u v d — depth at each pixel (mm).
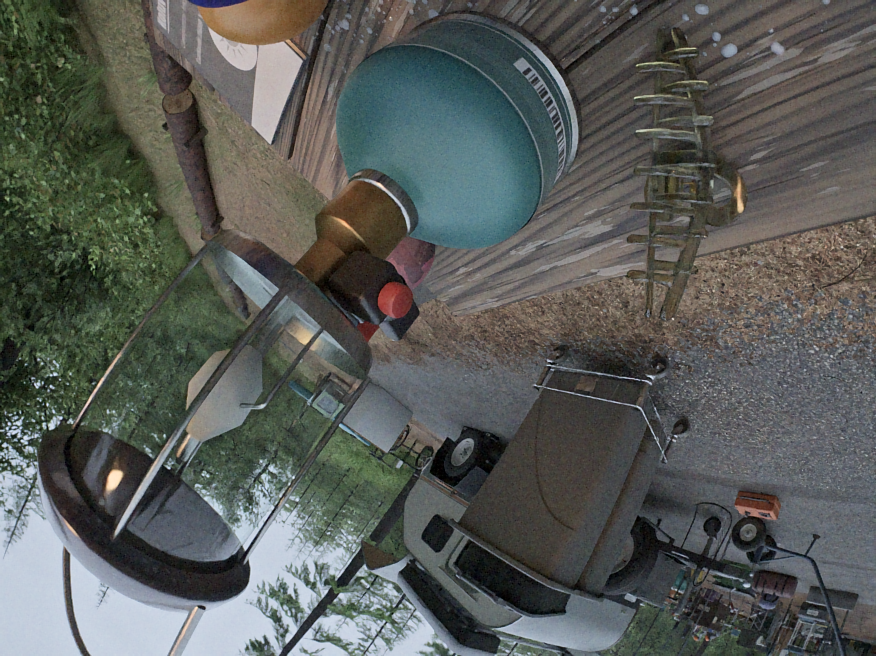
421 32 129
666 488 2504
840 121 86
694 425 1573
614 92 137
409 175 135
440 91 118
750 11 79
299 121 283
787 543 2104
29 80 1214
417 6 145
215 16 114
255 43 139
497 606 2563
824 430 1034
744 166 128
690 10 92
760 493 1720
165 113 1505
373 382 5863
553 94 139
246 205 2537
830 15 61
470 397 3287
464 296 368
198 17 199
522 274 286
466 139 126
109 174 2088
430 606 3053
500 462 1440
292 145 315
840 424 956
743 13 82
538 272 273
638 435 1314
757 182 129
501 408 3042
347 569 13613
